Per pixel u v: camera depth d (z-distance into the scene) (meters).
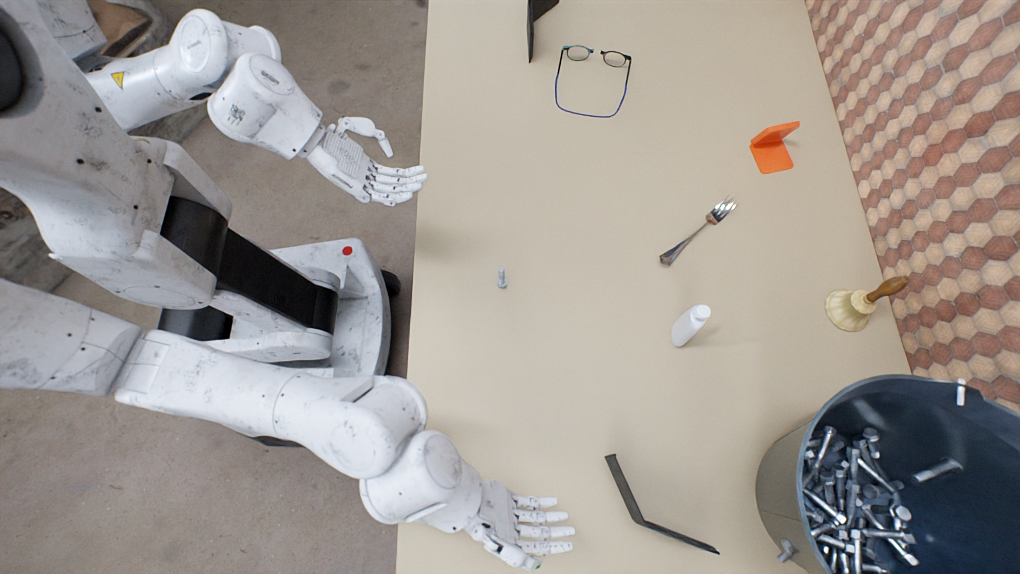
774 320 0.966
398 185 0.789
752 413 0.907
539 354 0.944
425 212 1.048
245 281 1.010
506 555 0.605
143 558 1.560
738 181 1.071
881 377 0.692
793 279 0.995
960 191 0.839
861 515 0.843
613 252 1.016
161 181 0.779
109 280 0.809
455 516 0.596
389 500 0.565
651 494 0.861
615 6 1.243
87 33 0.734
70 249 0.712
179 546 1.568
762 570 0.820
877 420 0.805
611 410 0.909
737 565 0.823
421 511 0.592
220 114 0.655
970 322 0.825
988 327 0.802
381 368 1.488
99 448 1.669
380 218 1.958
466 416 0.906
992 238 0.795
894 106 0.967
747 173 1.078
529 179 1.075
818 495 0.853
